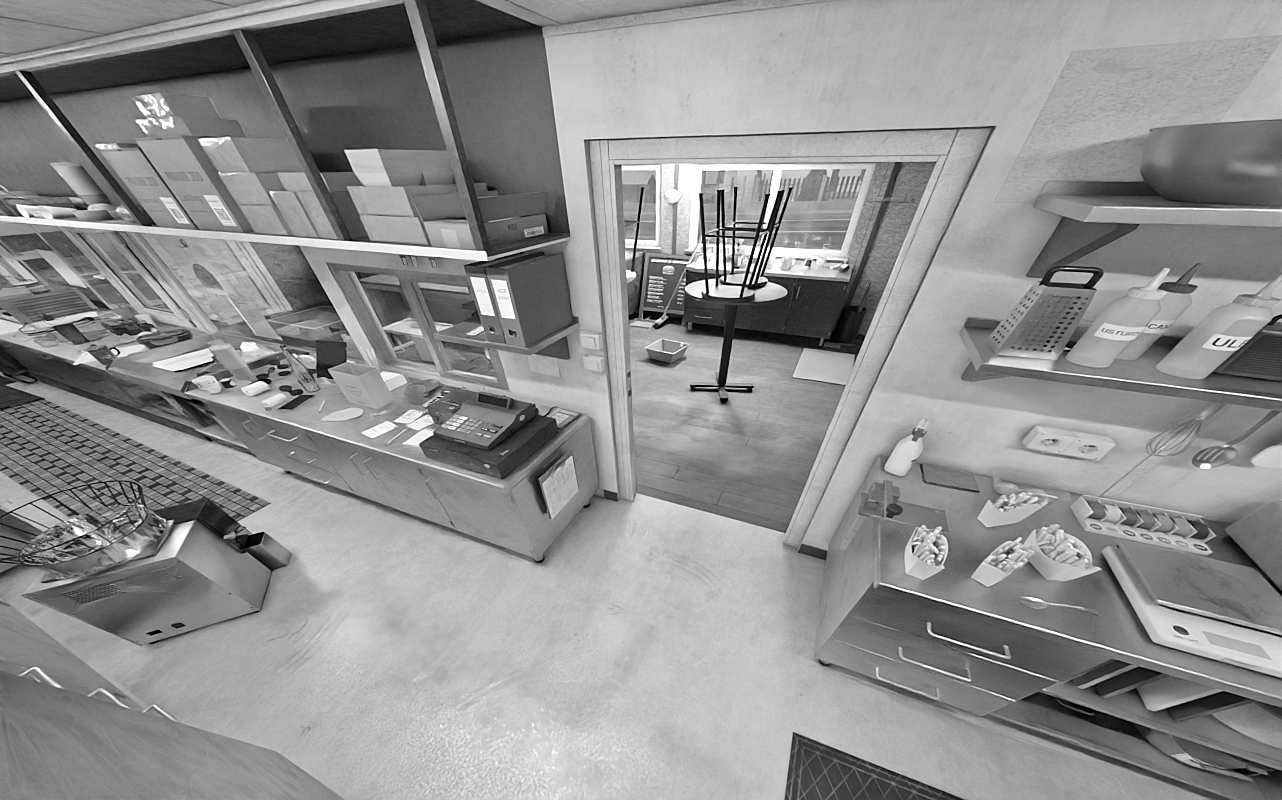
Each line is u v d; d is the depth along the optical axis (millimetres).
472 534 1925
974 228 963
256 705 1451
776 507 2260
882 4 797
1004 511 1118
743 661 1564
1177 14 686
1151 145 690
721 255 4145
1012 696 1158
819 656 1430
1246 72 697
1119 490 1230
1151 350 949
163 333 2603
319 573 1920
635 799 1227
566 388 1860
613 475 2167
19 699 659
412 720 1408
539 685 1499
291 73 1357
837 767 1285
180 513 1603
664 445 2766
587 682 1506
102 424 3059
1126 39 720
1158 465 1147
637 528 2139
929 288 1076
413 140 1350
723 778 1267
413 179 1156
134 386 2648
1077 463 1227
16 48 1152
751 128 997
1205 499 1159
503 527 1733
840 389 3423
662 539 2075
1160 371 856
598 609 1752
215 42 1116
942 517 1196
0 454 2741
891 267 3840
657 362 3920
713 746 1337
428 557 1993
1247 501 1123
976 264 1006
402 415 1867
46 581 1336
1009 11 747
